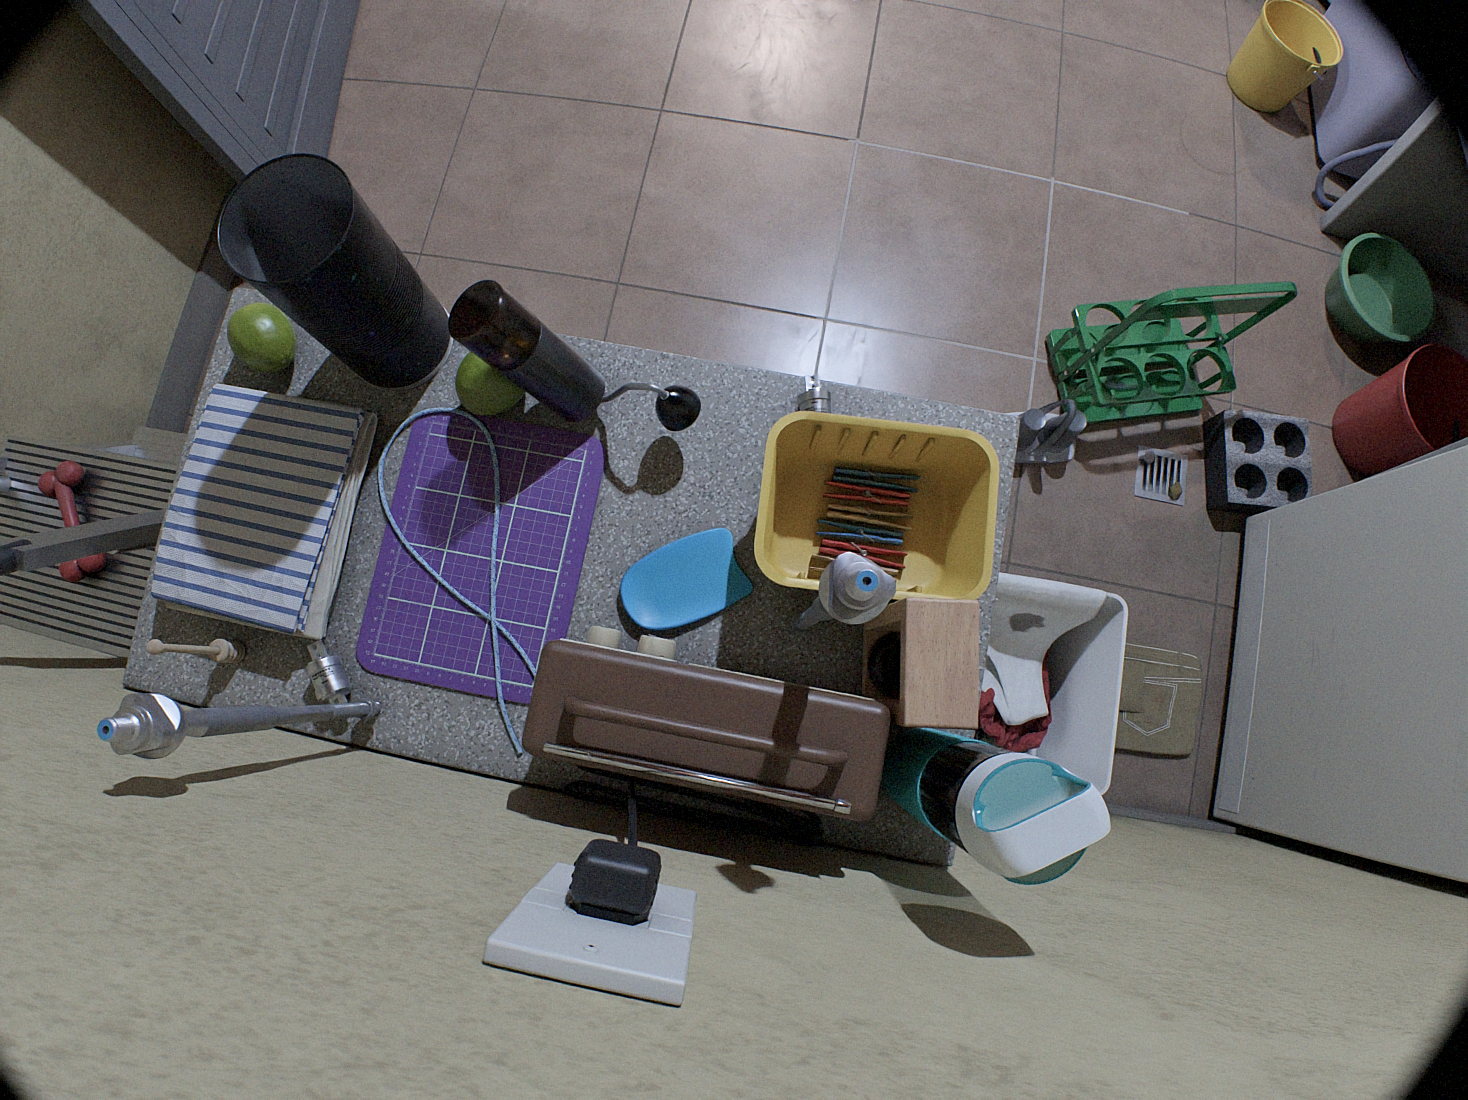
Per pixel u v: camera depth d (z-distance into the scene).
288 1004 0.209
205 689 0.634
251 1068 0.173
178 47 1.103
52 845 0.269
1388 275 1.538
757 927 0.378
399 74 1.681
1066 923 0.489
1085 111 1.638
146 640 0.641
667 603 0.633
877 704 0.495
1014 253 1.590
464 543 0.644
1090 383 1.407
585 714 0.465
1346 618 1.144
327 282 0.489
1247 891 0.715
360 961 0.250
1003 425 0.653
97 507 0.844
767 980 0.310
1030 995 0.340
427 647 0.633
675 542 0.637
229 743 0.535
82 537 0.611
